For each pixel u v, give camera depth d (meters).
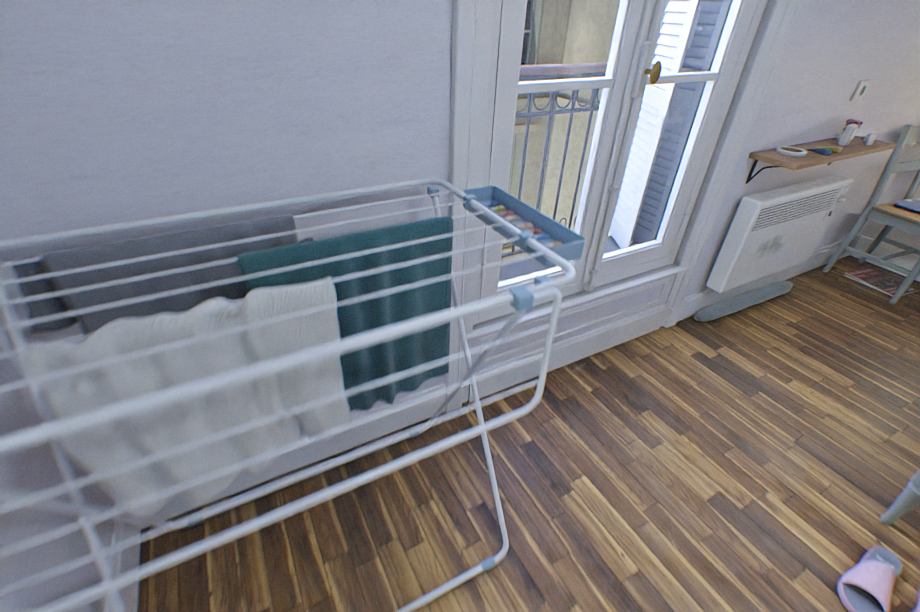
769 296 2.387
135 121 0.822
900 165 2.367
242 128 0.910
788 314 2.329
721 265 2.054
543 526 1.347
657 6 1.235
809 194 2.000
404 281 0.933
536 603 1.173
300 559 1.251
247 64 0.858
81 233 0.822
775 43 1.518
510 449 1.577
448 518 1.361
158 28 0.771
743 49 1.523
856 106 2.015
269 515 0.658
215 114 0.875
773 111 1.738
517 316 0.840
